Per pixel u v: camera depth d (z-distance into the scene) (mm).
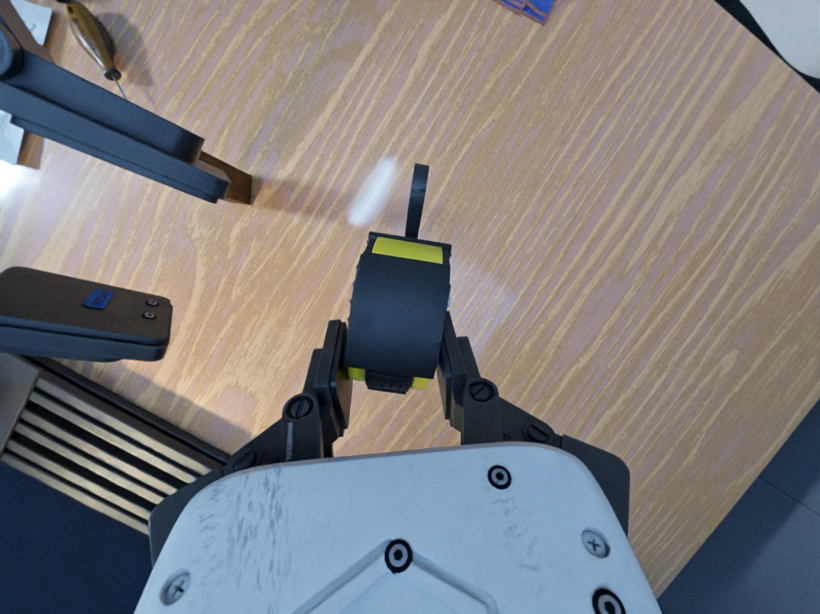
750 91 455
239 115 433
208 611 56
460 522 66
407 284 123
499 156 454
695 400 521
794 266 495
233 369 483
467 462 76
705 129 460
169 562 63
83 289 92
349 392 140
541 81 442
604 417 518
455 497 70
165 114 429
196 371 481
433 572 60
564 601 56
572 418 516
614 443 526
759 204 479
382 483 73
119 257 453
